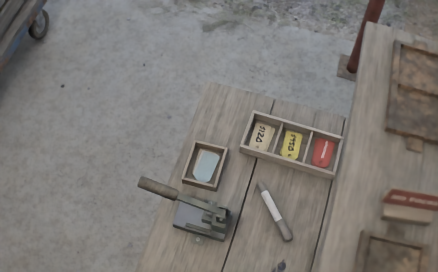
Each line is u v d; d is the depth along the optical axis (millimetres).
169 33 2182
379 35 742
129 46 2149
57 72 2089
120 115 1975
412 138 646
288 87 2031
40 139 1925
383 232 586
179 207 940
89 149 1900
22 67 2109
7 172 1852
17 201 1792
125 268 1669
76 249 1701
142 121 1959
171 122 1955
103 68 2093
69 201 1793
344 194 613
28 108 1999
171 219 953
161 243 929
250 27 2193
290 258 912
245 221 950
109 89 2038
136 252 1698
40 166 1865
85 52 2139
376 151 642
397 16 2236
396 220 586
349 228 591
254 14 2230
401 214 577
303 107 1075
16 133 1940
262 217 953
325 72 2068
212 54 2119
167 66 2091
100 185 1825
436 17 2222
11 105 2009
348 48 2132
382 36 741
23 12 1921
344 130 1046
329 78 2052
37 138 1927
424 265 550
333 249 578
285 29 2186
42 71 2094
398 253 568
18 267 1662
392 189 544
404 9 2245
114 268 1669
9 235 1723
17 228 1737
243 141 1002
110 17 2240
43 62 2119
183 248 924
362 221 595
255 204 967
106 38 2176
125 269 1667
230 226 945
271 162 1011
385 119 666
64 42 2172
